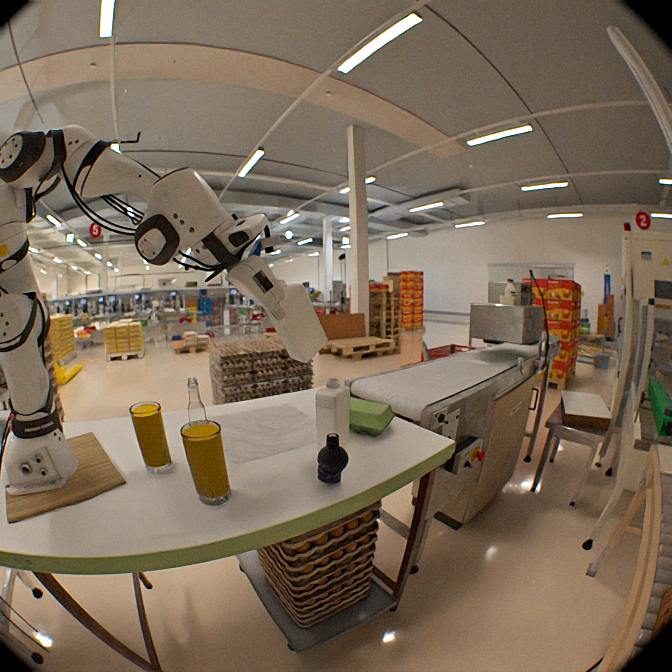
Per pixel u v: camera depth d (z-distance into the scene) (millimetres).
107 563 232
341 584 624
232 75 3600
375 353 5606
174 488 448
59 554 188
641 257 998
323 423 616
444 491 900
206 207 388
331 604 649
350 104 4926
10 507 203
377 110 5112
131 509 357
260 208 10914
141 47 2094
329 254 13801
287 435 713
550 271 14863
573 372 3506
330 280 13997
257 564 882
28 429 311
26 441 304
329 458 483
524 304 1352
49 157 267
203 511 398
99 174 338
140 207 8549
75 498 321
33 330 325
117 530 296
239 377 2351
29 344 314
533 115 3153
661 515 226
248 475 526
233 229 406
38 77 1313
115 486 402
